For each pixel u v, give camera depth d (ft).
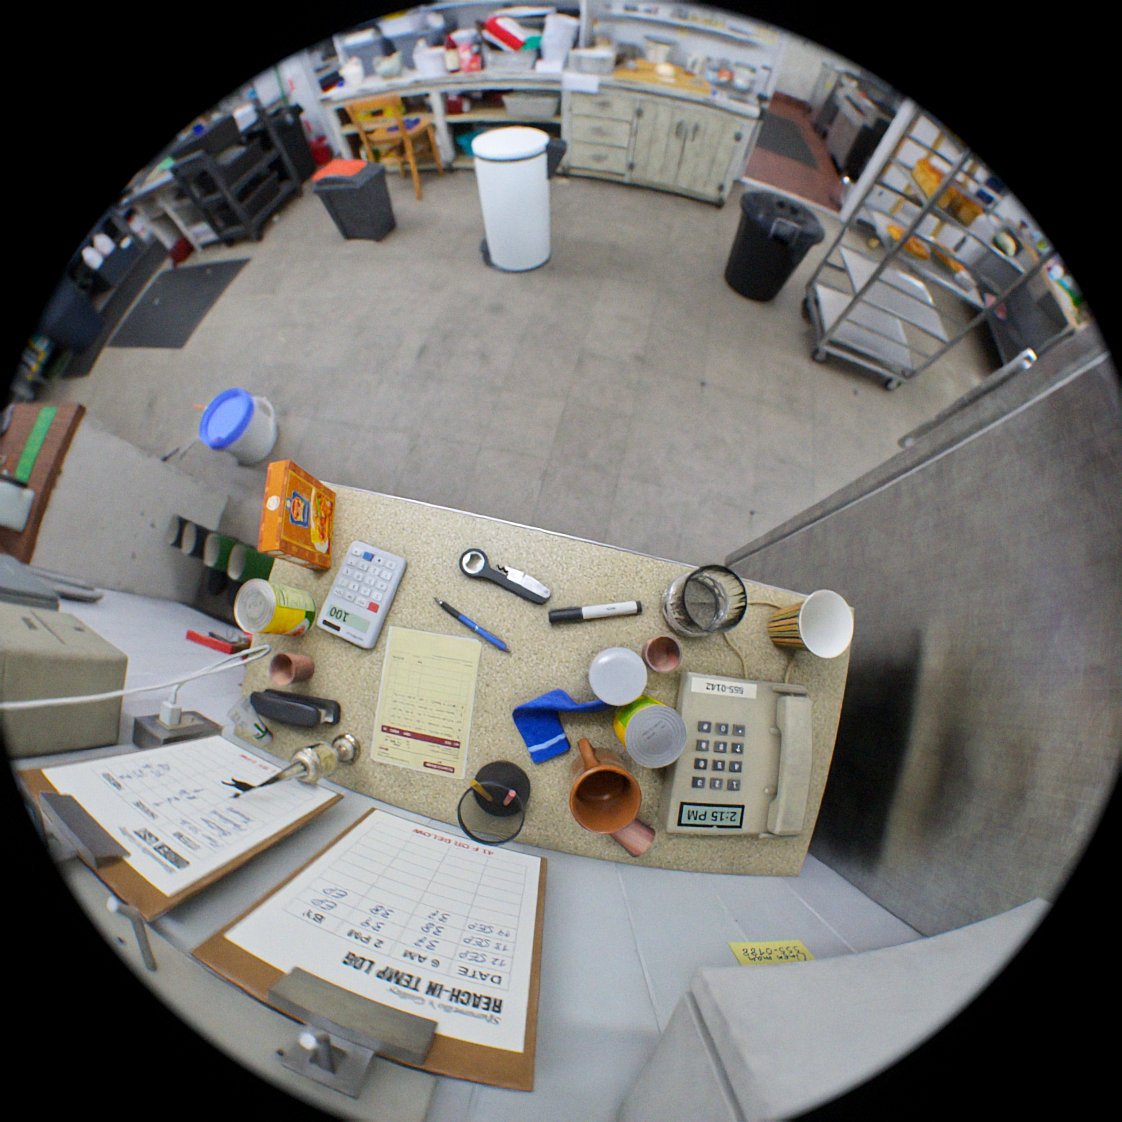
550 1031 0.614
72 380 5.704
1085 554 0.740
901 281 4.457
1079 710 0.664
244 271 6.127
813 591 2.735
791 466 5.314
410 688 1.730
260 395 5.404
